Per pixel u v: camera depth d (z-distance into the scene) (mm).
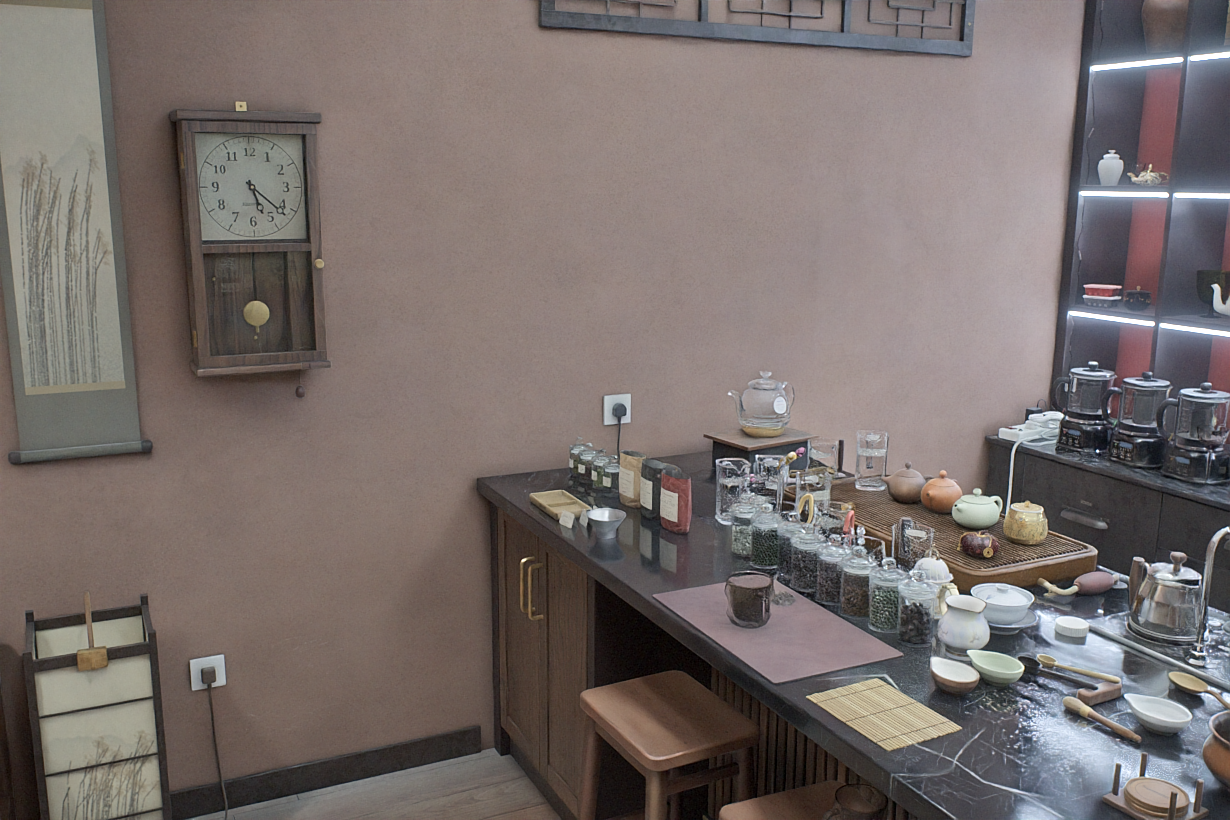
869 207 3568
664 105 3184
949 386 3862
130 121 2595
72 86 2517
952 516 2633
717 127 3273
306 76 2746
